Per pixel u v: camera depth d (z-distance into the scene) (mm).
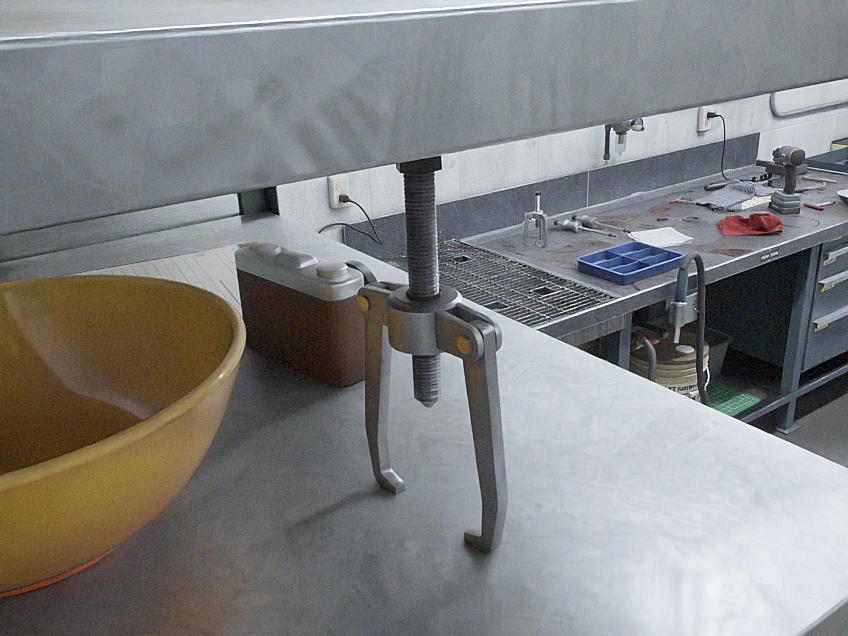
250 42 146
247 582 412
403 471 498
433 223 390
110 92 135
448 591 400
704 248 2990
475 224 3280
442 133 175
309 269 601
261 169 154
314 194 2851
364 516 458
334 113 159
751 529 435
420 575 412
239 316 466
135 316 537
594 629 374
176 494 420
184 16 175
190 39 139
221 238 971
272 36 148
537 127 190
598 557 419
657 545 426
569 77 191
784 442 512
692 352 2962
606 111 201
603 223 3333
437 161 378
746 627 372
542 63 185
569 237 3181
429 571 414
